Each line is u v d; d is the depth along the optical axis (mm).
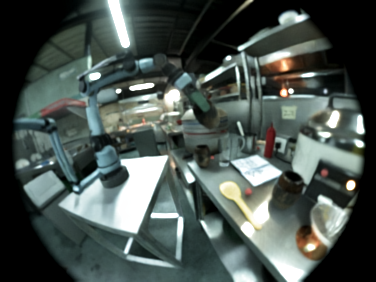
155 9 846
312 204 152
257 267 281
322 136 126
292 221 146
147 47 2217
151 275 387
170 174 656
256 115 750
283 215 175
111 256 468
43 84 575
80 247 427
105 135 361
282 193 182
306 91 2346
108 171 353
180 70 256
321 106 264
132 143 3546
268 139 449
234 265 341
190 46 2554
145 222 241
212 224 677
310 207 149
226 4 854
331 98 116
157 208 1097
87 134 1215
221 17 1071
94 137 312
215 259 500
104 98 2748
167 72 260
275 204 208
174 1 828
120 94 5184
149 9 816
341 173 73
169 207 1107
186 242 681
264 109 659
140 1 674
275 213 191
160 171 474
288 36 208
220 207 280
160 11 914
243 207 237
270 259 94
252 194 284
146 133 1904
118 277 311
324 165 114
